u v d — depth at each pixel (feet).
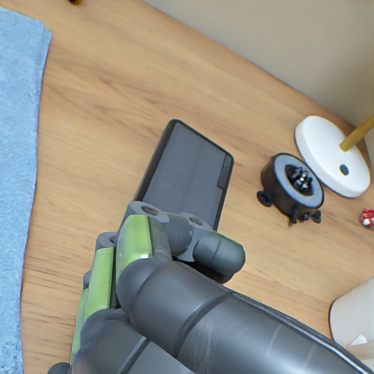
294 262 1.143
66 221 0.851
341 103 1.620
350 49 1.413
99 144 0.964
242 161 1.197
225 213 1.080
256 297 1.025
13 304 0.705
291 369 0.265
